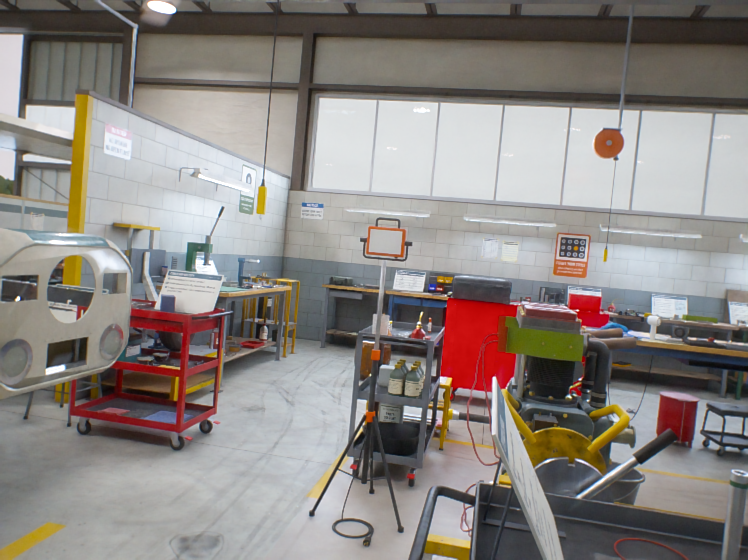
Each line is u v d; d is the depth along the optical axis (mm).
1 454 3494
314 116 8963
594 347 1979
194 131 9389
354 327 8796
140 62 9545
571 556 1091
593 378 2196
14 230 1930
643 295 7995
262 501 3181
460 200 8563
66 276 4578
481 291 5621
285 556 2639
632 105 8076
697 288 7861
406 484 3603
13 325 1878
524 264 8292
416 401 3520
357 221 8749
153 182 5466
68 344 2220
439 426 4608
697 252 7851
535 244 8257
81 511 2883
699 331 7869
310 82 8981
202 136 9364
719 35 7802
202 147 6284
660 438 1366
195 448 3888
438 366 4272
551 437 1639
